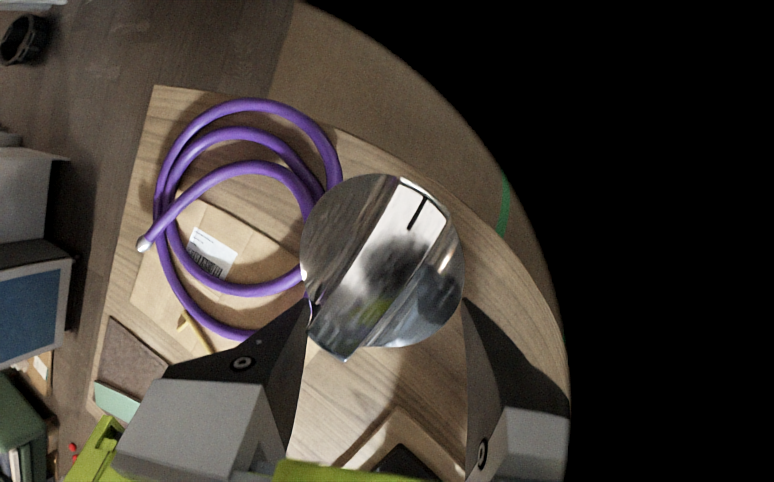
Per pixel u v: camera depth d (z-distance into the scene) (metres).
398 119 0.472
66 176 1.528
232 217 0.354
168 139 0.360
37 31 0.951
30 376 2.779
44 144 1.529
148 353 0.565
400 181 0.053
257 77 0.693
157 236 0.415
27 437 2.562
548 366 0.126
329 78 0.539
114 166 1.287
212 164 0.339
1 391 2.781
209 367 0.099
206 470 0.074
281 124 0.257
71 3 0.821
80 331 2.023
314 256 0.103
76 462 0.116
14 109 1.561
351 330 0.084
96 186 1.417
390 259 0.066
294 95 0.657
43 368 2.513
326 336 0.091
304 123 0.226
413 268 0.062
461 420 0.244
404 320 0.089
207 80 0.808
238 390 0.084
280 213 0.313
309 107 0.652
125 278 0.535
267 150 0.285
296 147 0.262
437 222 0.051
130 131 1.138
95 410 0.784
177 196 0.393
